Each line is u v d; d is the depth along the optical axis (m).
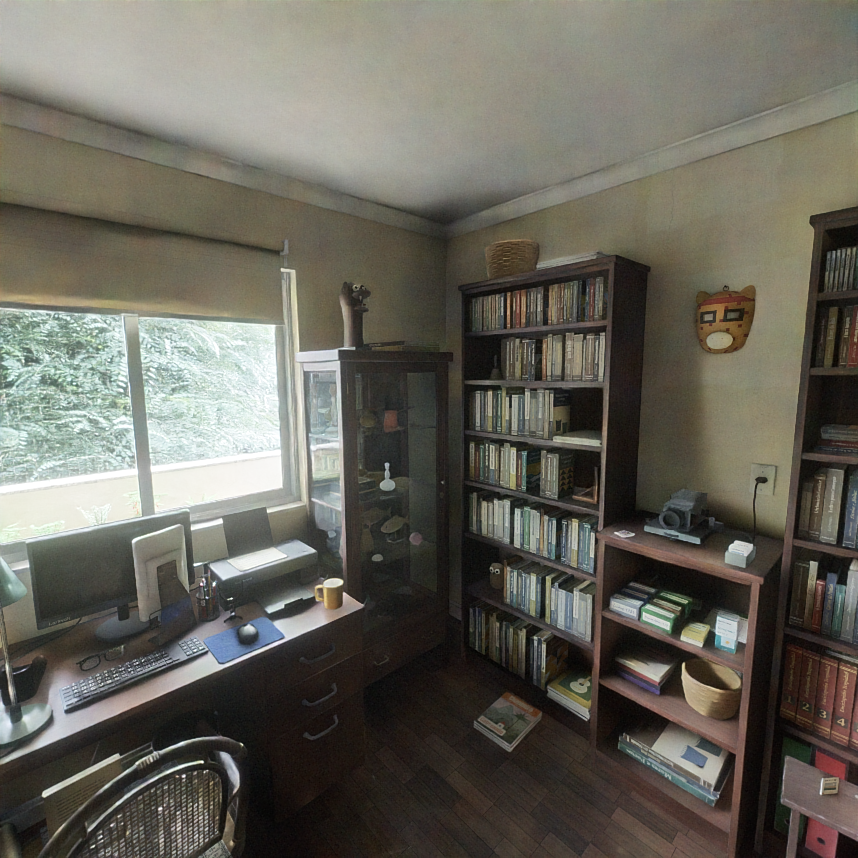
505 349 2.575
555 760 1.974
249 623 1.715
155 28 1.177
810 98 1.500
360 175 2.075
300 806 1.736
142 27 1.173
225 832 1.228
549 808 1.758
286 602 1.821
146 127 1.651
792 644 1.491
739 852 1.591
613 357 1.832
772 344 1.692
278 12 1.129
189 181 1.871
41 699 1.331
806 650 1.462
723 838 1.591
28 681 1.328
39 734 1.202
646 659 1.873
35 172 1.553
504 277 2.140
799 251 1.610
